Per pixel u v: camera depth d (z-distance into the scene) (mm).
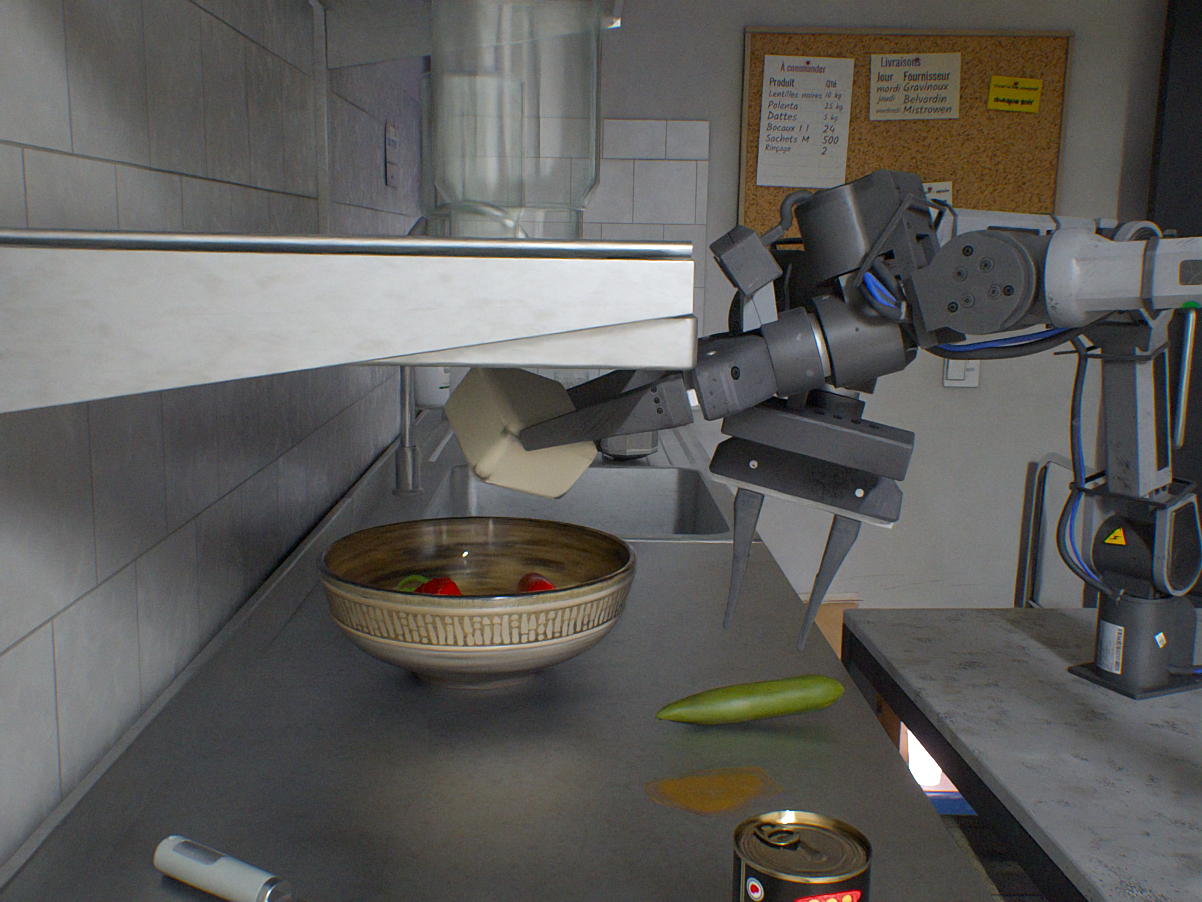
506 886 819
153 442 982
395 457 2080
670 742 1060
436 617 1075
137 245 578
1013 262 669
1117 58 2877
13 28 736
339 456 1763
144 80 955
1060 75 2869
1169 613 1103
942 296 695
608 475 2381
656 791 964
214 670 1095
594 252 581
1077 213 2935
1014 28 2861
